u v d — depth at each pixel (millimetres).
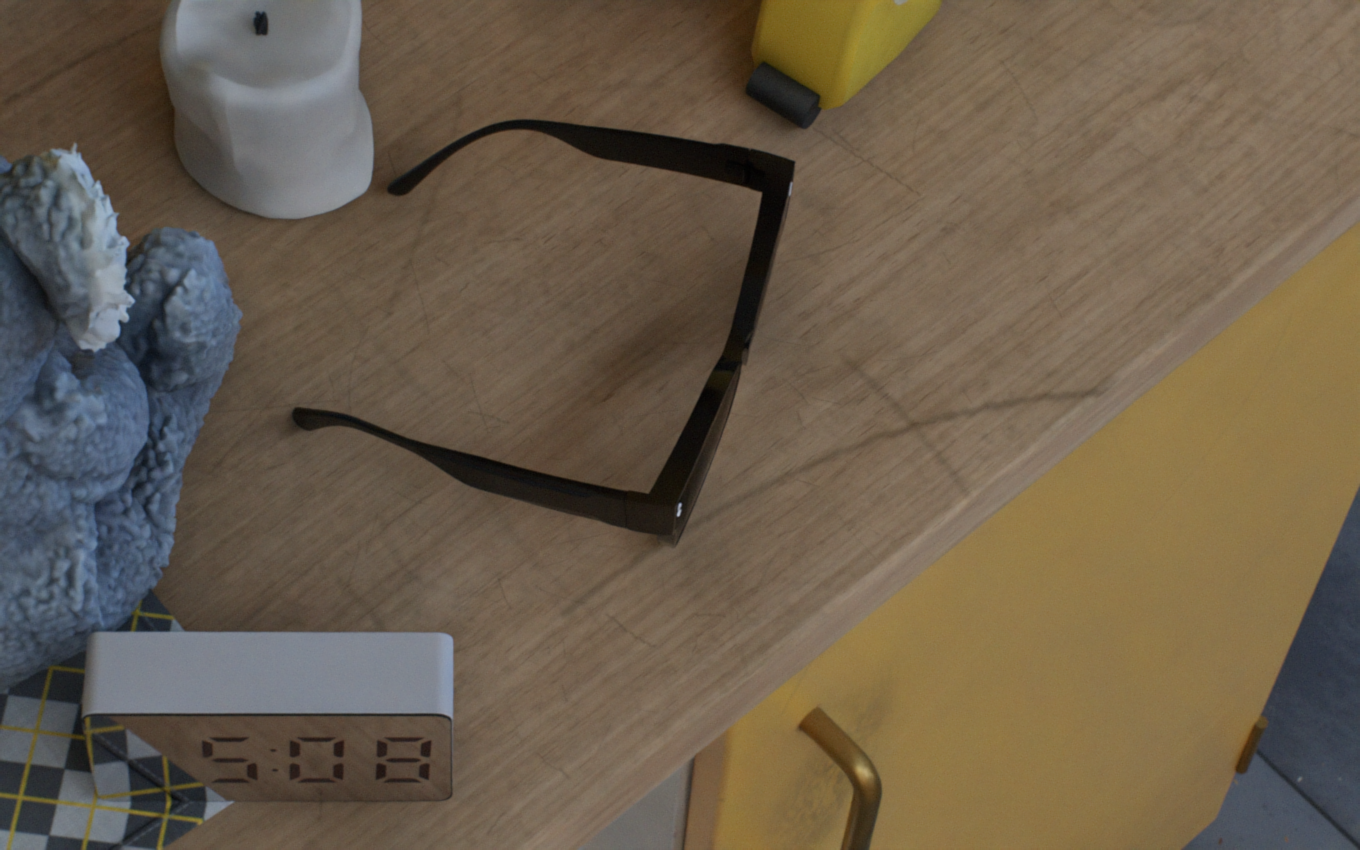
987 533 1317
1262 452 1530
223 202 1269
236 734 1099
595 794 1153
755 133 1298
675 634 1185
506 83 1304
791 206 1281
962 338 1255
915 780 1493
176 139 1269
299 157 1242
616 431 1227
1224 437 1467
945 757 1502
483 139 1290
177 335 1174
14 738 1149
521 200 1277
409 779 1130
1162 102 1316
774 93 1288
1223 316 1283
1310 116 1316
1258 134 1310
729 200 1281
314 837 1139
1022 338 1256
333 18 1226
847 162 1293
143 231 1261
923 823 1554
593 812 1157
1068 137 1305
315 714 1089
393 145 1287
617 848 1427
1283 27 1338
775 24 1276
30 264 1047
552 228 1271
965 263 1272
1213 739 1883
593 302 1255
